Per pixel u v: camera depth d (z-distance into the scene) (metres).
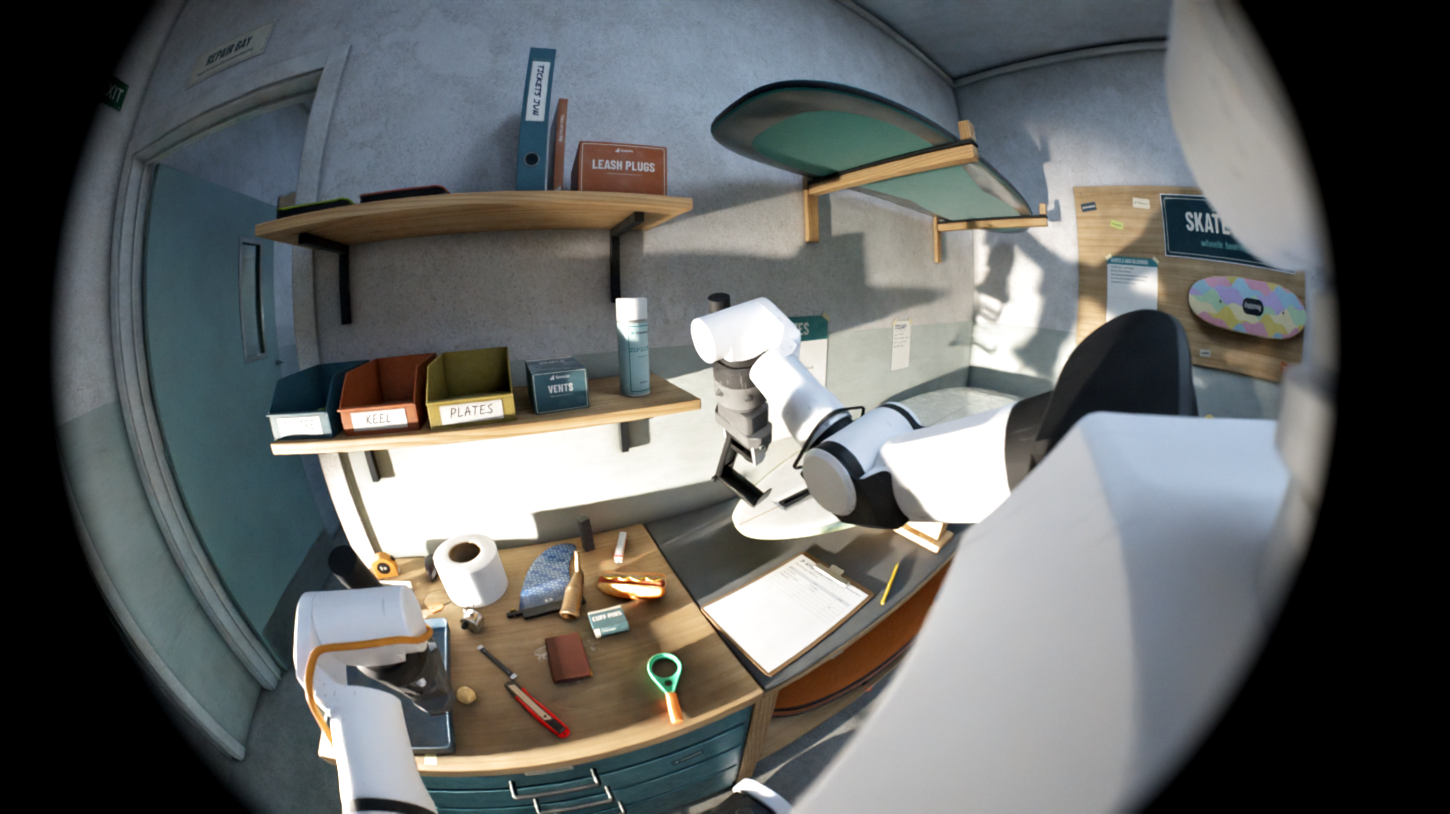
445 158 0.642
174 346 0.355
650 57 0.811
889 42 1.259
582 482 0.892
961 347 1.752
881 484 0.285
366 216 0.412
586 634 0.564
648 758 0.375
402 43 0.509
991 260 1.646
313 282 0.523
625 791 0.371
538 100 0.515
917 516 0.261
